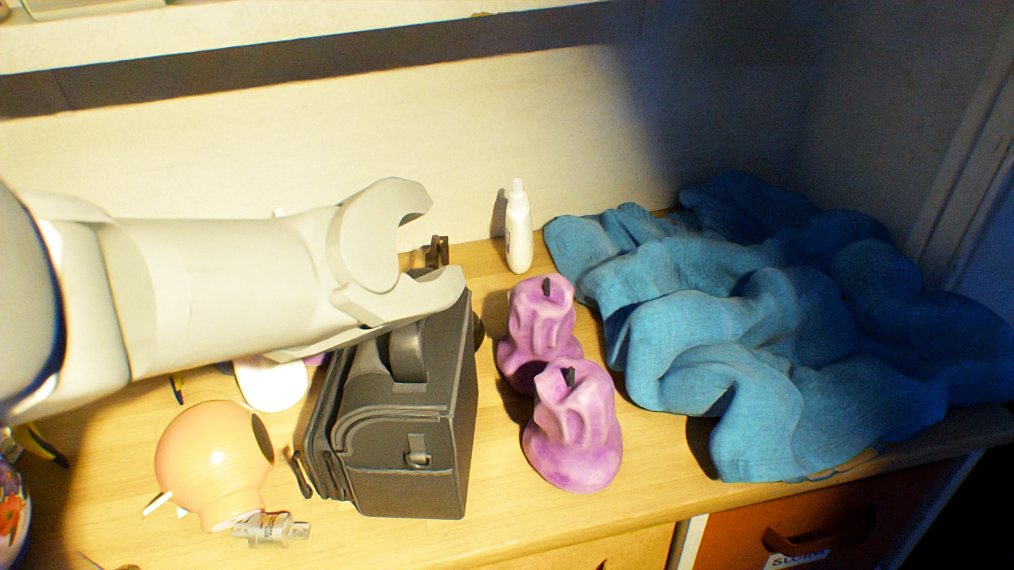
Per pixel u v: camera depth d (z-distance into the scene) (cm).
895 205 74.5
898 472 65.0
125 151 71.6
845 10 76.9
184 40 53.3
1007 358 59.3
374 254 33.2
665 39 76.6
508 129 79.7
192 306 24.8
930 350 64.4
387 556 54.6
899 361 65.6
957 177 64.1
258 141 74.1
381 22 55.6
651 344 62.2
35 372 16.5
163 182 74.8
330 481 55.5
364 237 33.0
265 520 54.8
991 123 59.8
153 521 58.3
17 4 60.9
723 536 66.6
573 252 80.8
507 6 57.0
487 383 68.8
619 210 84.2
